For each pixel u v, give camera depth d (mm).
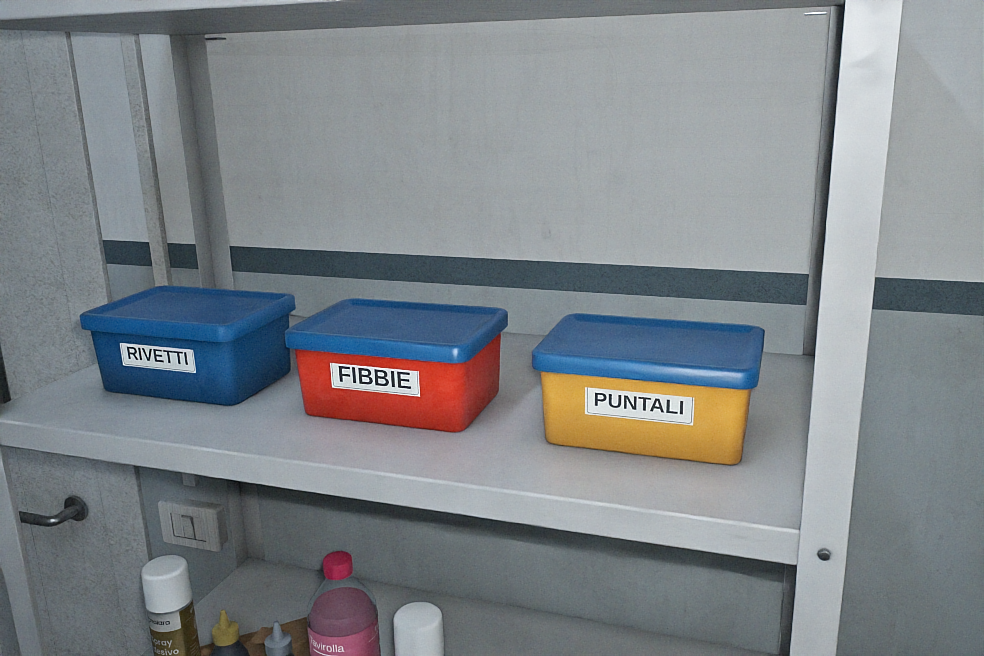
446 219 1206
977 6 933
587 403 819
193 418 939
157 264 1376
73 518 1615
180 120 1251
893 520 1118
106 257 1424
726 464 795
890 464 1100
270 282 1332
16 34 1359
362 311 987
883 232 1027
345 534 1422
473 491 773
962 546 1099
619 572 1273
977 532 1088
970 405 1048
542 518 758
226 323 955
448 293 1237
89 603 1678
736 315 1111
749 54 1020
